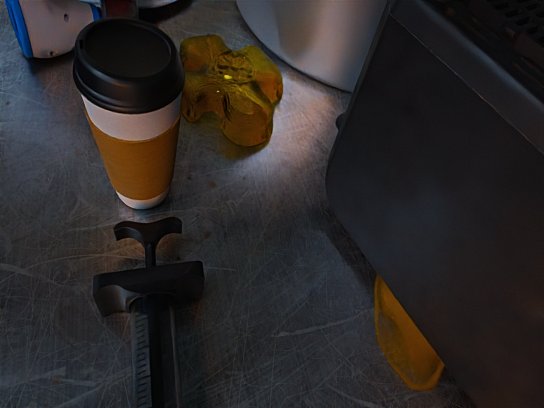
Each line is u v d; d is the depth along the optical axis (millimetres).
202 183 293
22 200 245
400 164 218
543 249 164
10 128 274
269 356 231
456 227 200
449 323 228
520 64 161
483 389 223
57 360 199
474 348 218
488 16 187
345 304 266
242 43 421
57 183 259
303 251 282
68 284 223
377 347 253
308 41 384
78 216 249
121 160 214
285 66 418
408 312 258
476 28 172
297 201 309
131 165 218
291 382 225
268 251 274
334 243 294
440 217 207
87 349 206
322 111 388
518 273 178
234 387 215
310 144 354
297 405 219
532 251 169
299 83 406
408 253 238
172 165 249
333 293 268
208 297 242
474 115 170
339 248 293
